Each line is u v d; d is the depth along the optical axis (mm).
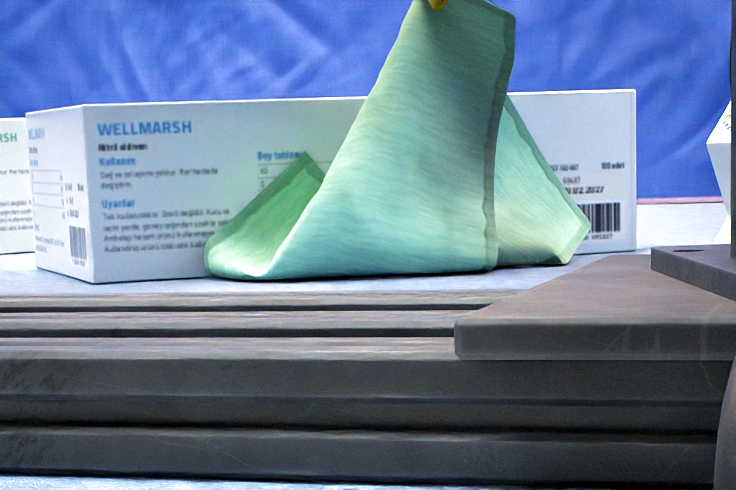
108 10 1364
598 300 273
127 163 693
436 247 671
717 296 273
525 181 727
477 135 701
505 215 710
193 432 282
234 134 705
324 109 716
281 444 277
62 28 1370
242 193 710
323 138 718
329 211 663
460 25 696
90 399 286
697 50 1241
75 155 703
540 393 263
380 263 671
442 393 268
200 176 704
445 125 694
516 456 266
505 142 724
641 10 1243
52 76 1378
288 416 280
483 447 267
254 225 712
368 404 275
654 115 1255
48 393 287
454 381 267
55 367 286
